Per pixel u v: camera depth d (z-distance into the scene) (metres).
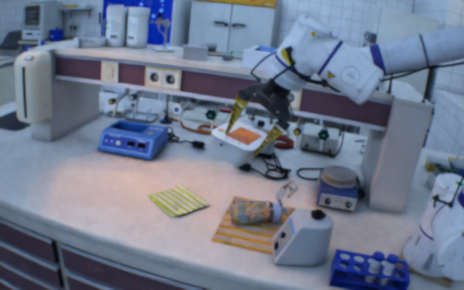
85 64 1.562
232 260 1.049
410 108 1.233
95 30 5.686
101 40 1.627
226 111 2.399
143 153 1.612
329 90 1.345
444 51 0.802
